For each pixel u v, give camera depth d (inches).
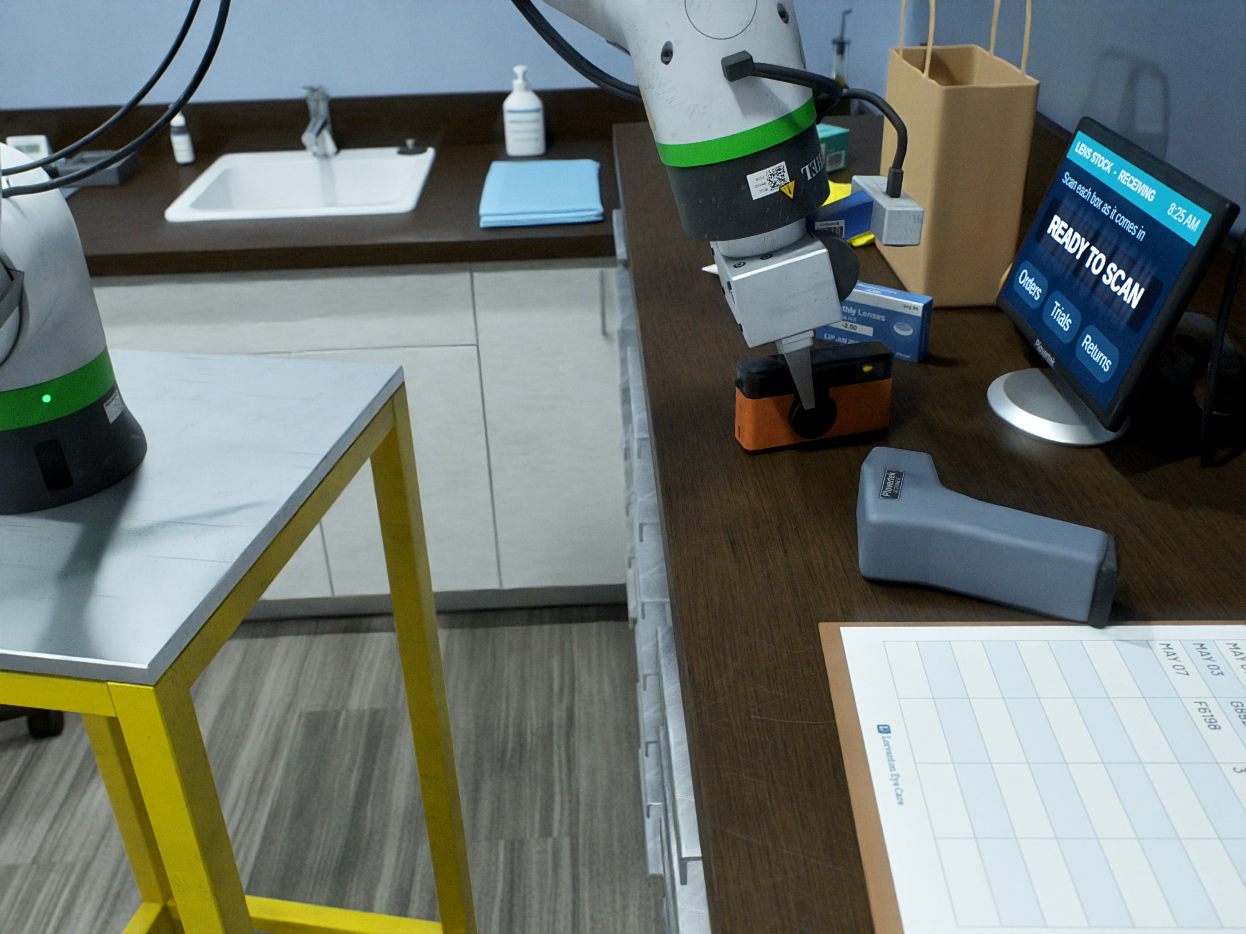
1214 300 36.71
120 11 87.63
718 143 28.01
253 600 33.39
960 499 27.21
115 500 35.25
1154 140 41.76
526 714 79.80
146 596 30.83
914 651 25.28
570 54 34.22
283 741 78.11
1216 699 23.69
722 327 41.60
